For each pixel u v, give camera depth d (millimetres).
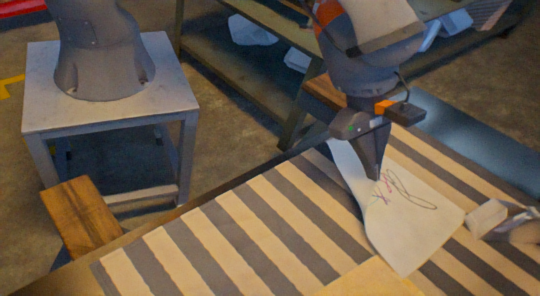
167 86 981
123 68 901
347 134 640
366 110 648
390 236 684
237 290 612
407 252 671
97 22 781
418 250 678
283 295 610
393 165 824
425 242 692
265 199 749
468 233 712
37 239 1246
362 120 649
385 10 525
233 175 1488
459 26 2025
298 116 1422
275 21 1355
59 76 937
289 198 753
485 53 2289
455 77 2078
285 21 1359
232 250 664
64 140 1352
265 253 663
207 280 622
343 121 649
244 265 645
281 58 1850
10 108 1719
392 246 672
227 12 2534
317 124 1103
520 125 1798
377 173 709
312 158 837
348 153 763
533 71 2162
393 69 607
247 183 777
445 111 985
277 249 670
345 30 569
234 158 1555
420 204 756
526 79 2097
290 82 1704
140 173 1473
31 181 1420
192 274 628
